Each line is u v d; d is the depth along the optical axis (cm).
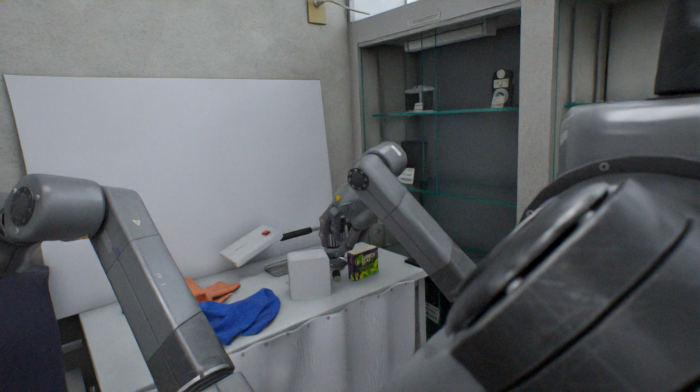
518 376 13.8
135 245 50.7
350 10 129.3
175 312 46.8
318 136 136.2
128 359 76.2
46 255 92.3
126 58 101.1
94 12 96.2
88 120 96.5
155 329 46.5
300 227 132.6
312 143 134.8
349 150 147.7
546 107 92.3
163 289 48.3
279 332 83.5
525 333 13.4
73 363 101.1
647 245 13.1
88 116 96.4
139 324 48.0
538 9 90.6
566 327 12.8
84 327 89.5
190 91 110.6
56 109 92.7
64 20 93.1
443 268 72.8
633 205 14.0
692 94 29.7
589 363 12.4
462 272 71.7
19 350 75.6
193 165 111.4
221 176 116.2
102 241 53.4
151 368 46.1
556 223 14.4
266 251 125.4
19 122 89.1
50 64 92.3
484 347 14.4
